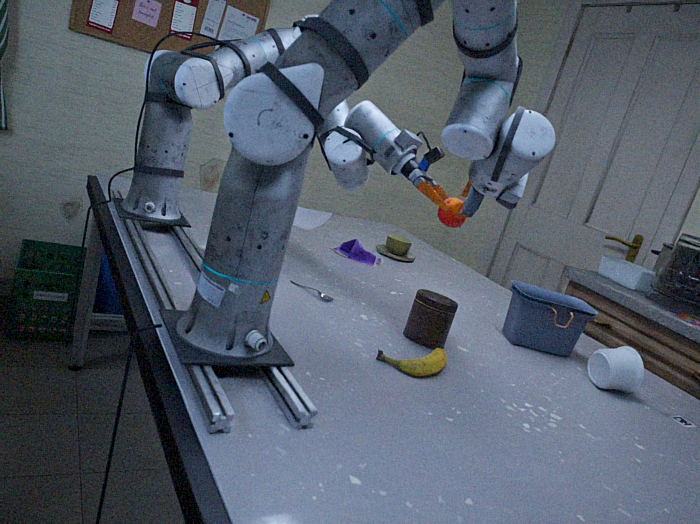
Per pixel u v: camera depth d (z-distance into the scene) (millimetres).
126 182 1943
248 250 836
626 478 927
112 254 1282
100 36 2301
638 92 2453
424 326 1237
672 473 990
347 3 709
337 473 726
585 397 1224
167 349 910
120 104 2441
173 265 1290
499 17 896
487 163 1088
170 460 718
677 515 859
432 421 929
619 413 1190
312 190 2987
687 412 1313
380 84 2944
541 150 1001
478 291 1866
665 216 2253
